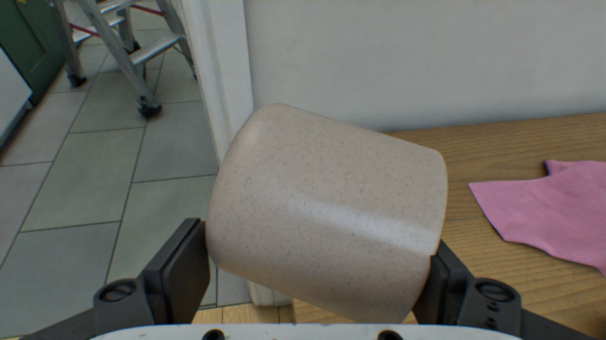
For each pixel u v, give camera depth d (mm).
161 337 62
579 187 439
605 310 350
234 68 413
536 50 489
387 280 103
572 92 568
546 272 379
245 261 115
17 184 1440
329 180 107
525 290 364
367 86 492
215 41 384
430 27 434
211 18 364
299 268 109
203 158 1564
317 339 60
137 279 92
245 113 469
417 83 502
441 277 92
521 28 456
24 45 1715
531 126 561
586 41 490
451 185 467
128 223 1309
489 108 567
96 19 1464
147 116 1746
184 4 354
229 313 1076
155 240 1258
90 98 1885
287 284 116
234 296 1114
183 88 1966
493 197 450
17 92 1625
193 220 125
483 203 444
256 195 107
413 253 101
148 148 1607
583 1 439
